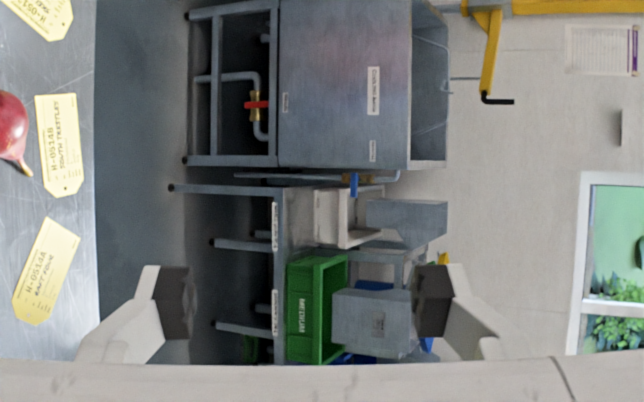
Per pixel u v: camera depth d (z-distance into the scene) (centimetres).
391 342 185.5
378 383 12.7
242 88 256.9
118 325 15.0
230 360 260.4
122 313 15.4
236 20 219.4
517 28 225.0
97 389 12.3
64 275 65.1
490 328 15.1
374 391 12.5
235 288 261.6
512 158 231.5
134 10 190.6
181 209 223.2
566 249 224.9
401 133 181.6
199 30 225.1
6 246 57.5
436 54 228.3
